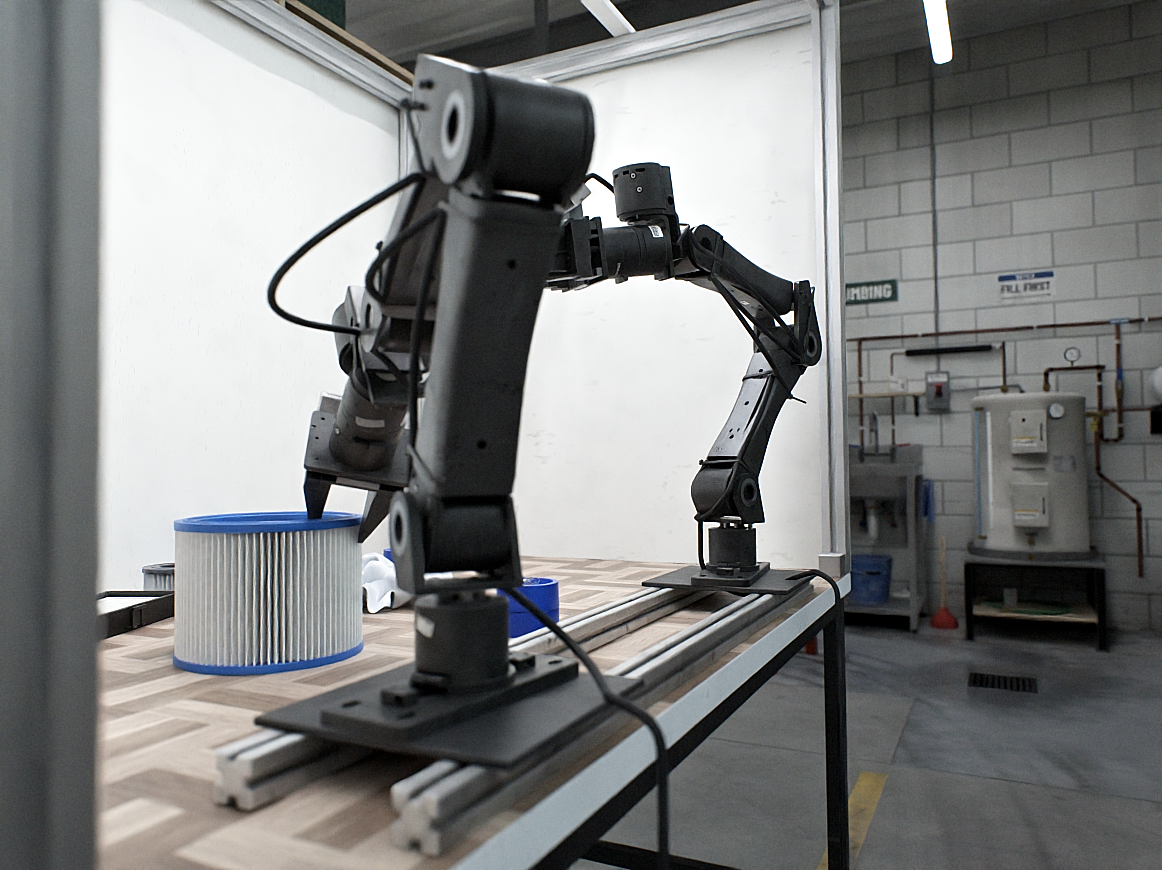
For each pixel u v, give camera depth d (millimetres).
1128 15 4665
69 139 252
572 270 981
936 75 5098
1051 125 4820
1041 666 3828
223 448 1441
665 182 1051
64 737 246
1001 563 4309
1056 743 2806
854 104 5307
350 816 476
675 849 2074
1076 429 4301
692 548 1603
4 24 236
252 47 1520
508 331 544
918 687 3502
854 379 5265
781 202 1540
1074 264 4752
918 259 5116
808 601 1167
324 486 813
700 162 1609
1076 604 4572
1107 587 4642
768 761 2668
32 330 250
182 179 1381
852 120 5310
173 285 1361
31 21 252
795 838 2127
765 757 2704
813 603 1182
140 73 1318
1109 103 4695
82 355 254
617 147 1685
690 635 817
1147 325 4589
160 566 1186
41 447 250
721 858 2025
